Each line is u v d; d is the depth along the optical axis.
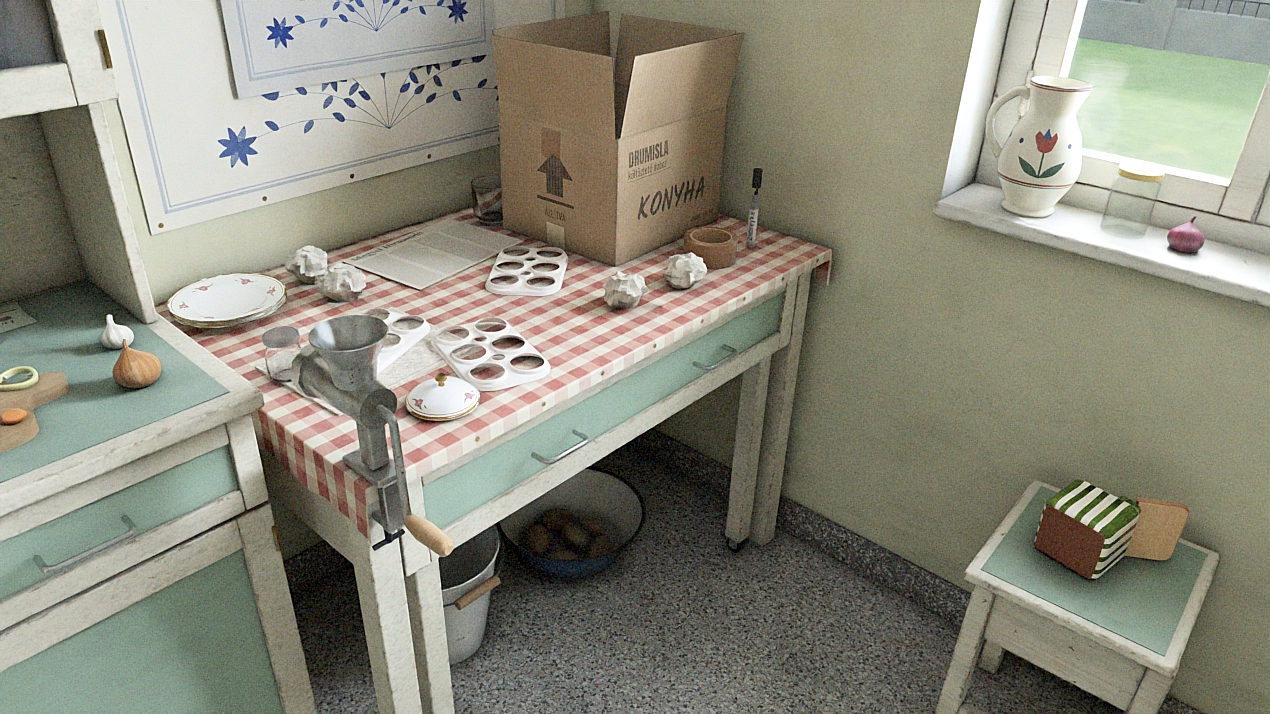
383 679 1.334
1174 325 1.453
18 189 1.308
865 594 2.051
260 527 1.233
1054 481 1.697
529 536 2.137
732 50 1.719
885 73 1.639
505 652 1.886
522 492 1.397
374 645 1.307
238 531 1.209
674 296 1.604
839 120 1.737
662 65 1.567
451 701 1.494
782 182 1.879
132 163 1.440
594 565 2.028
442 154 1.888
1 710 1.054
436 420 1.235
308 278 1.611
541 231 1.799
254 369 1.356
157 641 1.183
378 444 1.108
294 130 1.623
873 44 1.635
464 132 1.911
